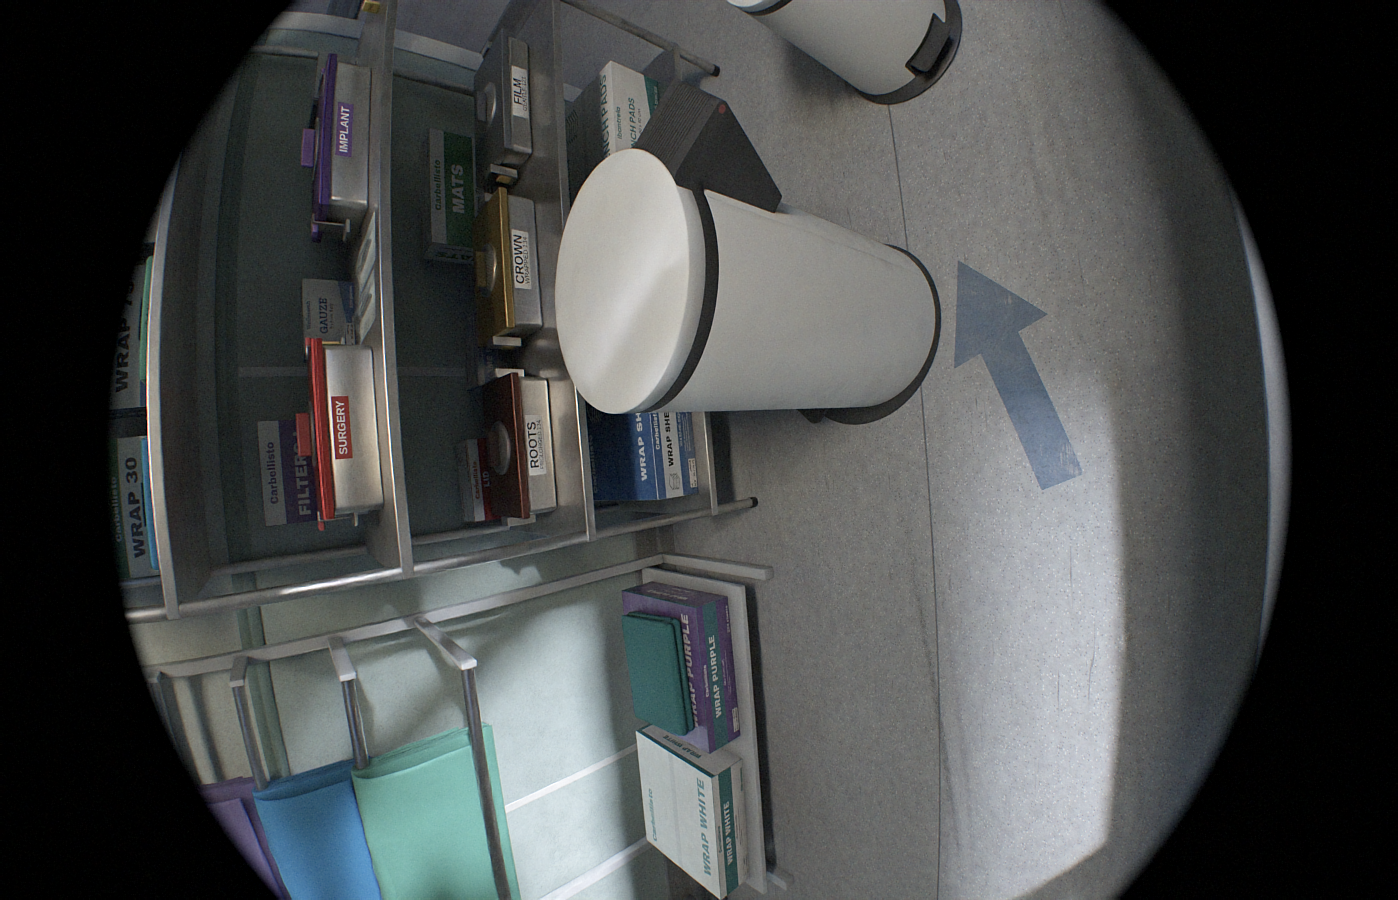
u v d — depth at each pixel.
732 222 0.648
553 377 1.172
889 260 0.945
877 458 1.175
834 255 0.800
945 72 0.974
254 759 0.860
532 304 1.173
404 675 1.277
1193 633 0.735
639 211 0.638
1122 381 0.806
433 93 1.371
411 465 1.320
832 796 1.330
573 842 1.558
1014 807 0.970
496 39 1.151
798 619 1.383
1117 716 0.827
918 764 1.137
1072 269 0.849
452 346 1.403
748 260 0.658
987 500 0.997
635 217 0.644
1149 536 0.787
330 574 1.179
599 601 1.674
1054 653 0.912
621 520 1.744
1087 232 0.823
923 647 1.118
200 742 0.946
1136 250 0.768
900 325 0.937
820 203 1.236
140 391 0.813
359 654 1.209
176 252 0.718
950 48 0.948
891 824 1.195
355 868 0.931
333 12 2.071
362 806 0.885
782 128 1.301
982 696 1.021
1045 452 0.910
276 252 1.118
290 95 1.119
